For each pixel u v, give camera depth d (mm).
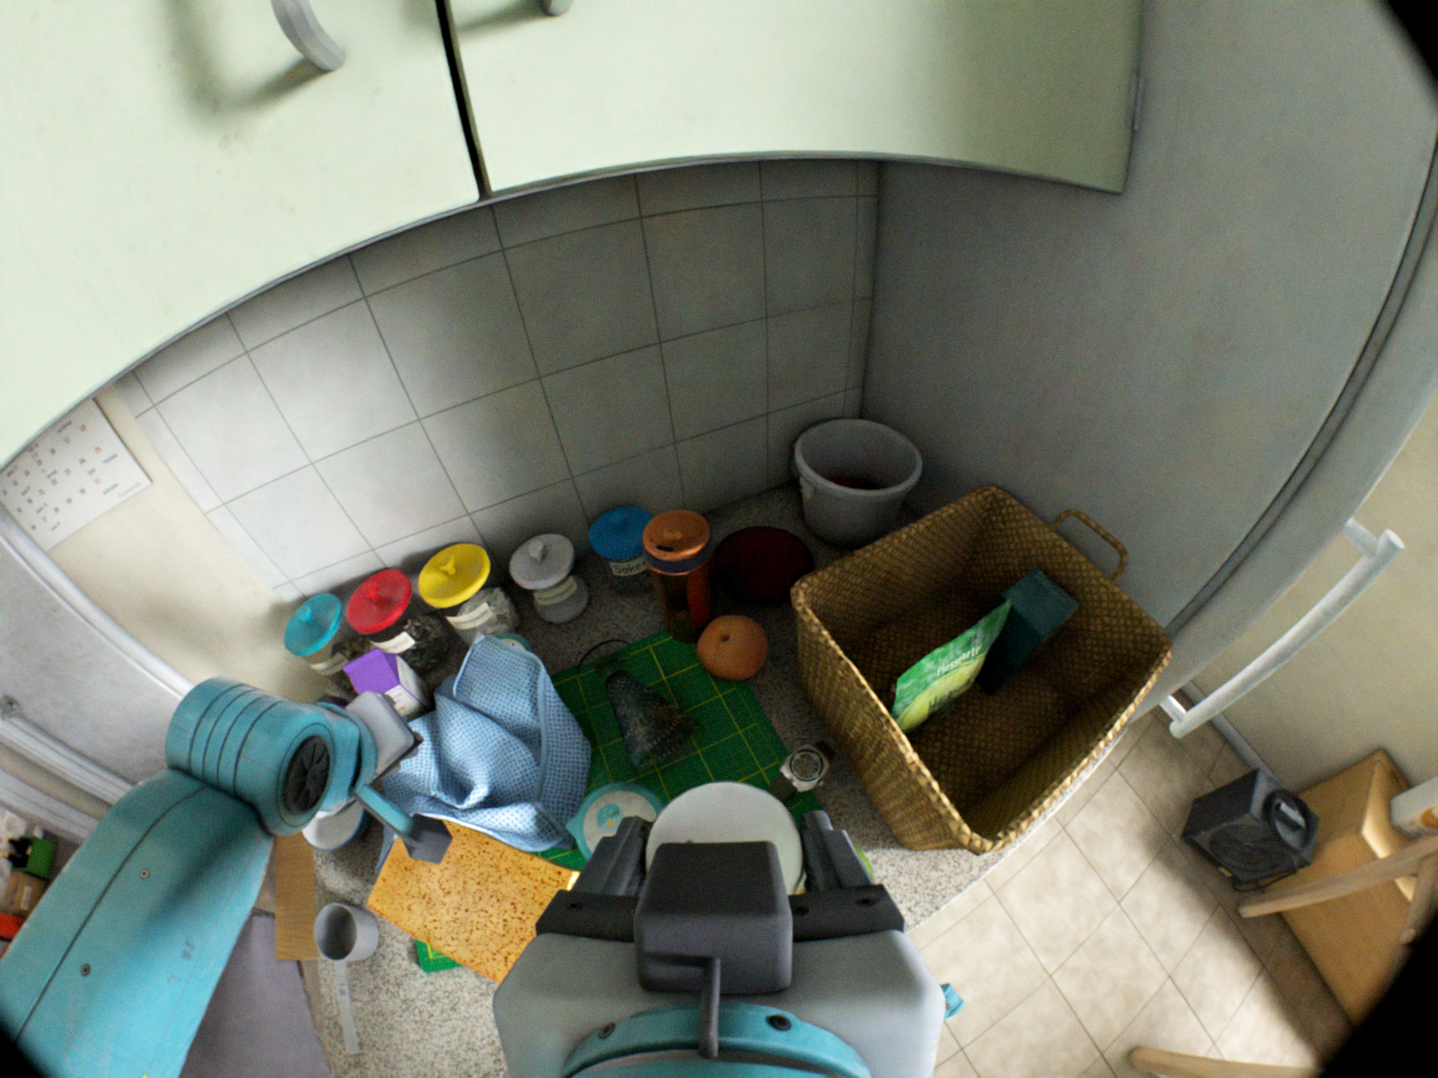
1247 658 733
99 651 422
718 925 63
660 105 123
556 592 547
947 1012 467
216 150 73
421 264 366
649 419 580
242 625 497
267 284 118
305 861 507
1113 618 323
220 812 100
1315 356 126
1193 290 205
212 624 470
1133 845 704
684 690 495
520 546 577
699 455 648
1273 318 149
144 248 75
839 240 518
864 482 689
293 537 462
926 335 527
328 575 514
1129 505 324
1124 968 469
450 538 565
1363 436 101
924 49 130
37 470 229
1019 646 366
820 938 75
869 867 284
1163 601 299
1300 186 93
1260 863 398
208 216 83
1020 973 578
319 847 316
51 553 278
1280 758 570
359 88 85
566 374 499
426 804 346
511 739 432
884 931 71
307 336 352
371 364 399
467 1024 225
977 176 354
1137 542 321
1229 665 797
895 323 572
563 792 396
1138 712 335
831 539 623
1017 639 367
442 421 470
